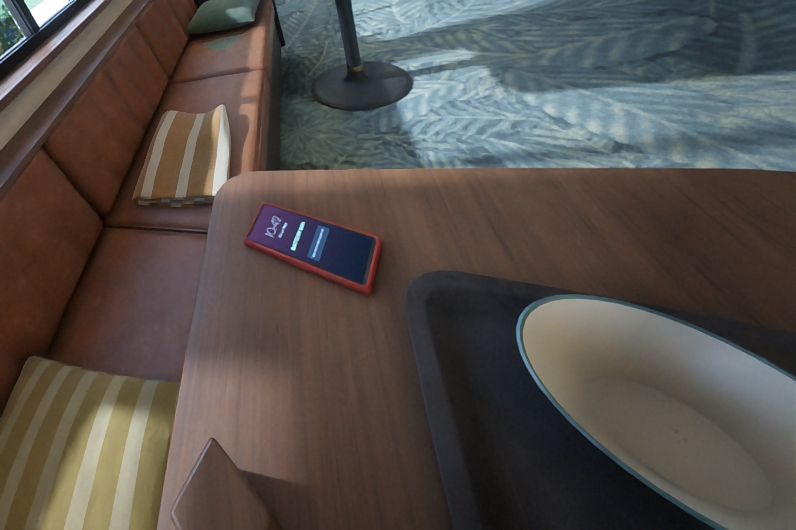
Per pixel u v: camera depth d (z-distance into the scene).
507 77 1.470
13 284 0.768
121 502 0.494
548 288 0.353
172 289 0.819
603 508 0.272
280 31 2.162
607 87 1.283
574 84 1.336
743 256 0.347
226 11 1.849
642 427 0.287
